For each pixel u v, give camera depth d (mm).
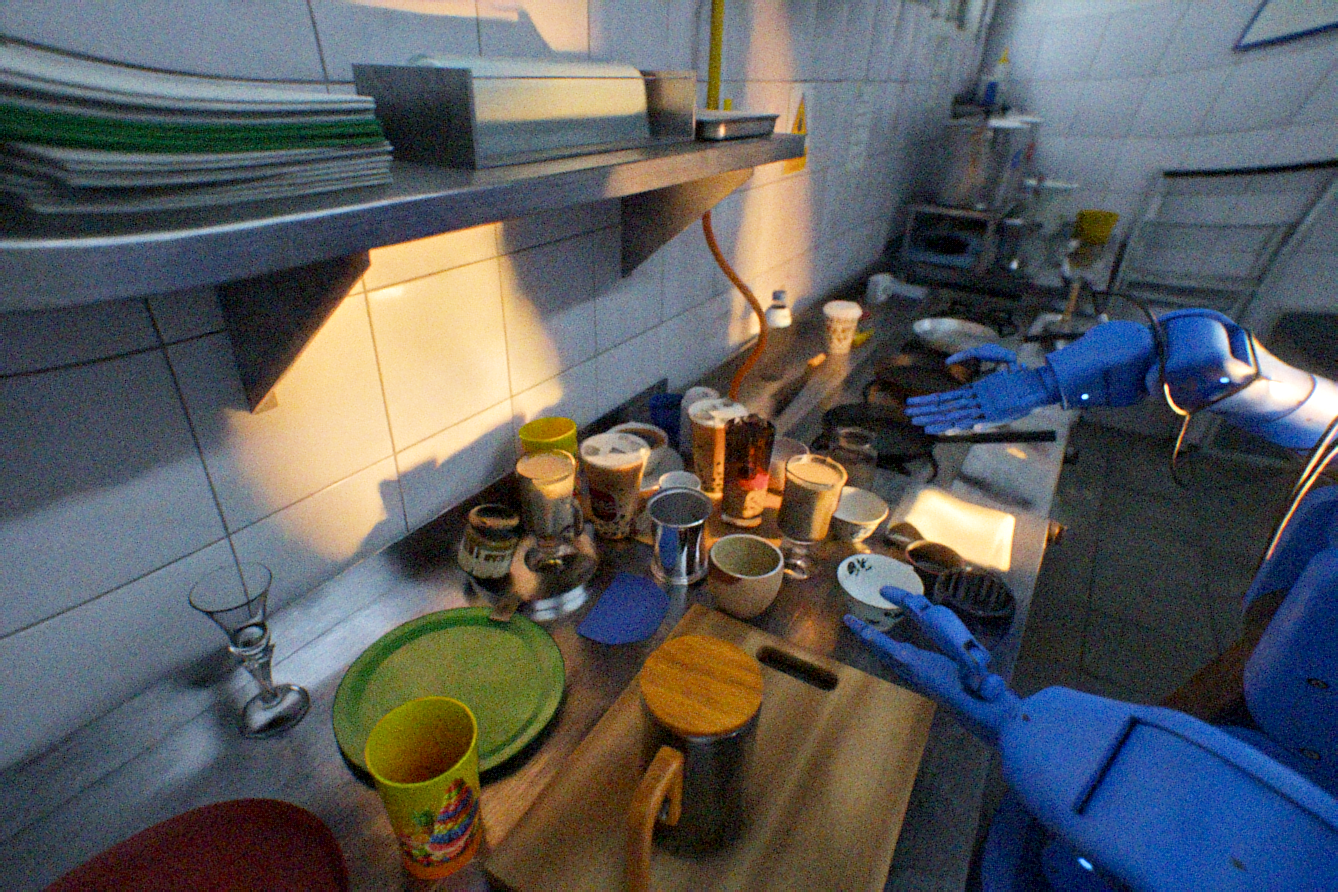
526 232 926
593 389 1159
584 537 950
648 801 466
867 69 1839
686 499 895
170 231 350
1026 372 947
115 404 579
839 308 1739
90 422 569
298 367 704
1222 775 373
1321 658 736
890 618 788
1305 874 360
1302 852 361
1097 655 1964
